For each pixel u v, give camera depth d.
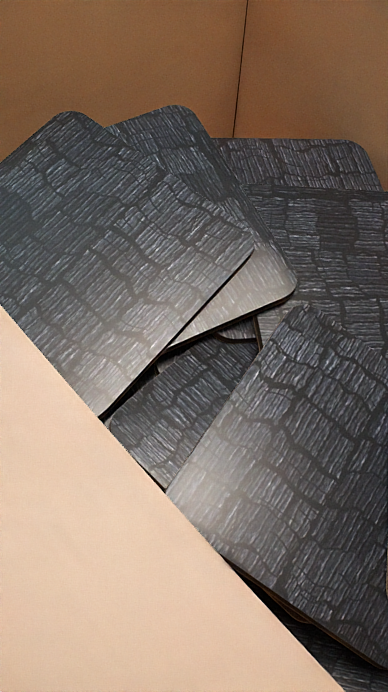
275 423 0.304
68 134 0.348
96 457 0.173
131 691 0.124
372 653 0.280
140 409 0.306
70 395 0.189
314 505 0.295
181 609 0.147
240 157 0.376
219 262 0.329
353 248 0.358
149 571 0.151
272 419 0.304
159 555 0.157
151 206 0.336
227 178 0.350
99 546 0.149
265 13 0.424
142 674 0.128
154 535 0.162
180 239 0.331
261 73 0.446
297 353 0.317
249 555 0.282
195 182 0.348
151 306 0.318
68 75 0.388
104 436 0.183
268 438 0.301
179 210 0.337
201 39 0.426
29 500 0.149
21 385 0.180
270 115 0.455
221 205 0.344
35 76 0.376
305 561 0.286
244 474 0.293
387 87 0.384
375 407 0.318
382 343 0.341
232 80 0.459
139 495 0.171
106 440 0.182
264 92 0.451
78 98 0.400
